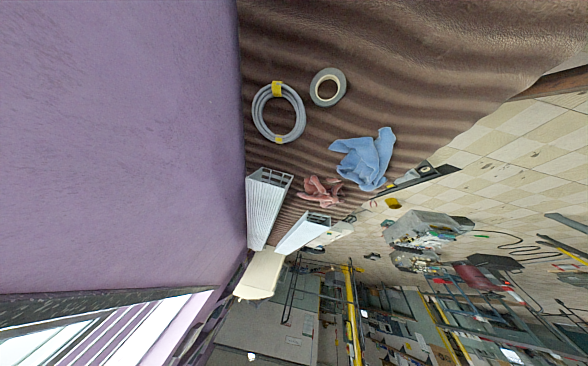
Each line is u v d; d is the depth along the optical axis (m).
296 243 0.655
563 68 0.428
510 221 0.987
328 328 5.170
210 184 0.303
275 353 2.683
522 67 0.153
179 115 0.176
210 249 0.468
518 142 0.603
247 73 0.207
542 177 0.700
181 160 0.208
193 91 0.179
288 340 2.874
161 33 0.128
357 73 0.183
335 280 2.988
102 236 0.156
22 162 0.093
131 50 0.116
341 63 0.180
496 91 0.171
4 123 0.083
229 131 0.283
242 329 2.853
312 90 0.198
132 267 0.212
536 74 0.156
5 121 0.083
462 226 0.920
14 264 0.109
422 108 0.199
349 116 0.228
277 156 0.324
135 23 0.111
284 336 2.912
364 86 0.191
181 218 0.265
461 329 2.287
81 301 0.148
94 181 0.130
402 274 2.678
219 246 0.539
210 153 0.260
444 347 2.431
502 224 1.028
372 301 4.196
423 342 2.713
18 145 0.090
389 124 0.224
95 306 0.165
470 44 0.147
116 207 0.156
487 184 0.793
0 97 0.079
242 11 0.160
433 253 1.454
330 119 0.235
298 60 0.184
